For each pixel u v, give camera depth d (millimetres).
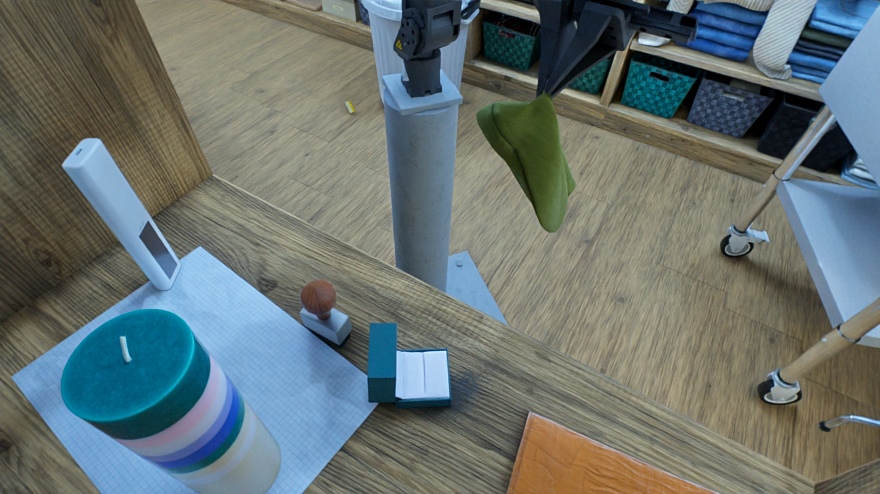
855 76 1059
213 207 593
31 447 399
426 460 401
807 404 1270
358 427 417
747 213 1458
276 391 436
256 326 481
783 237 1678
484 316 497
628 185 1842
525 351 471
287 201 1735
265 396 433
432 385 427
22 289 481
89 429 409
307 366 453
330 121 2072
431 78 707
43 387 433
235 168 1849
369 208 1721
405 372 435
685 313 1454
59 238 492
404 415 426
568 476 388
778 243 1658
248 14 2757
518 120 386
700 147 1905
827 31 1500
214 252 545
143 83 502
